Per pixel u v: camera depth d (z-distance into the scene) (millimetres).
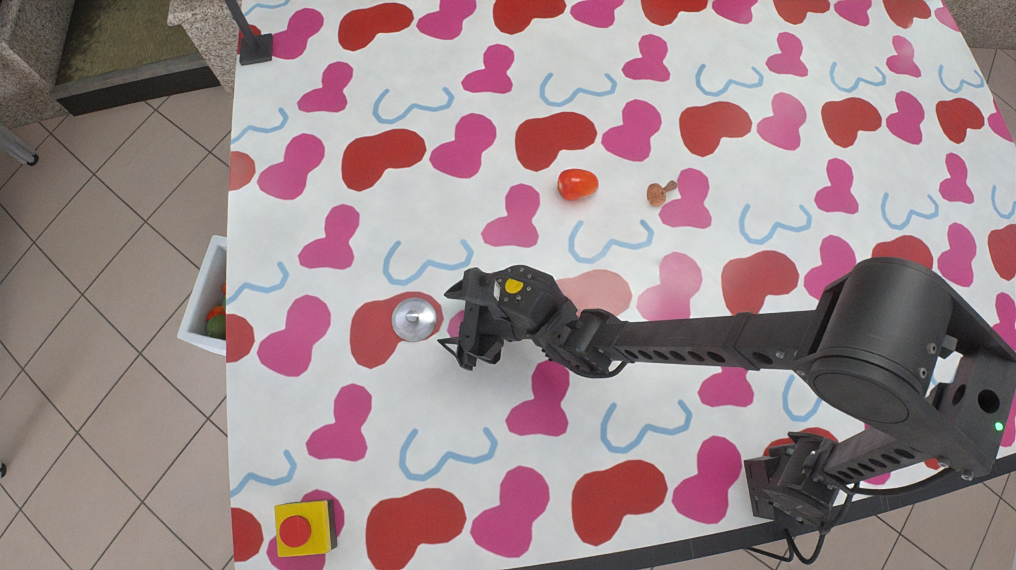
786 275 855
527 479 767
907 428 298
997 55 1902
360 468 767
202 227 1625
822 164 914
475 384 802
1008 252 877
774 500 662
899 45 1002
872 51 993
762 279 853
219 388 1492
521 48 967
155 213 1637
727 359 445
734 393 802
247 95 935
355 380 801
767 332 393
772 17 1006
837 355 298
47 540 1359
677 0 1009
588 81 949
